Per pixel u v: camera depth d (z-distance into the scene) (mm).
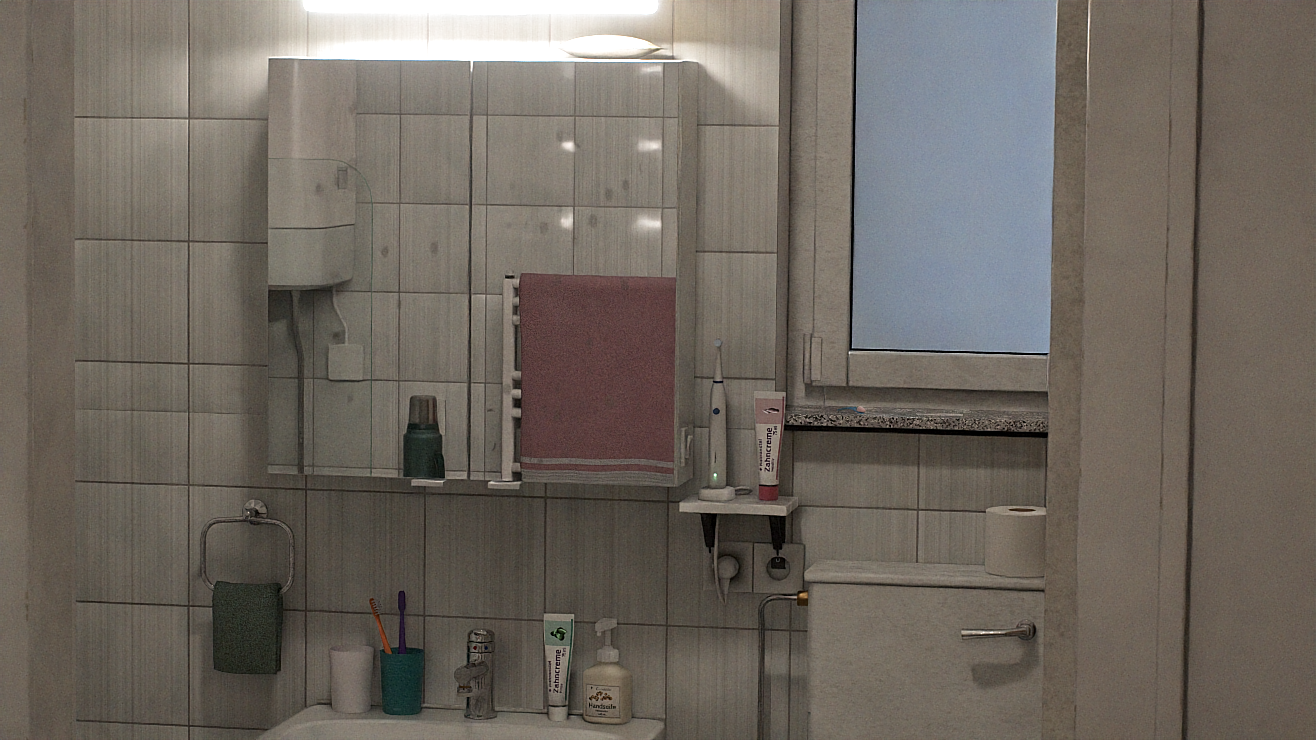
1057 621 2909
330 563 5474
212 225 5467
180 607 5527
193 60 5451
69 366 2985
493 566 5424
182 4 5447
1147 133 2693
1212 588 2727
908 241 5384
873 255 5396
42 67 2901
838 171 5373
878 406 5410
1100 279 2708
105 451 5531
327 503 5467
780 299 5350
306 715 5377
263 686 5511
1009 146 5343
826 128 5371
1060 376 2893
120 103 5480
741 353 5322
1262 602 2720
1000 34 5332
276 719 5512
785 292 5401
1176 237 2690
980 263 5366
